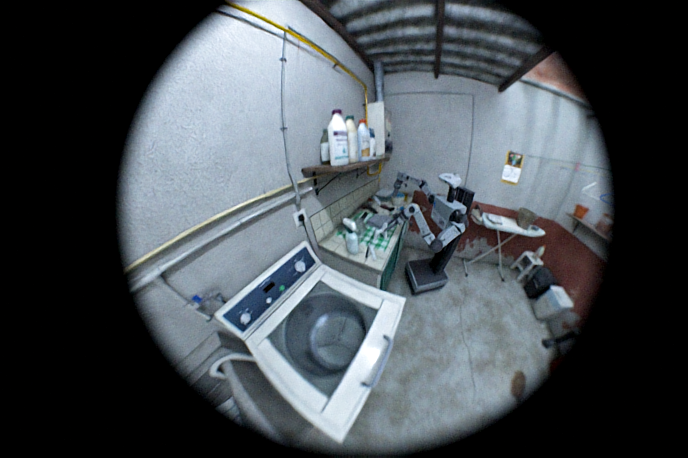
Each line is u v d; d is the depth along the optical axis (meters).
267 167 0.424
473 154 1.000
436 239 0.680
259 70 0.216
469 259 1.482
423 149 1.268
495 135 0.773
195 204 0.185
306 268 0.561
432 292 1.157
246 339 0.203
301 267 0.514
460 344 0.560
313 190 0.715
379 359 0.228
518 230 0.739
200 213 0.203
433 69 0.711
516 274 0.952
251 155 0.344
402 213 0.723
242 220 0.342
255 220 0.414
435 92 0.876
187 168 0.144
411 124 1.194
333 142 0.459
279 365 0.162
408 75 0.898
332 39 0.383
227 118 0.211
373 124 1.059
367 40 0.484
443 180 0.790
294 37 0.224
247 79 0.200
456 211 0.712
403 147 1.367
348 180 1.044
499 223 0.871
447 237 0.668
